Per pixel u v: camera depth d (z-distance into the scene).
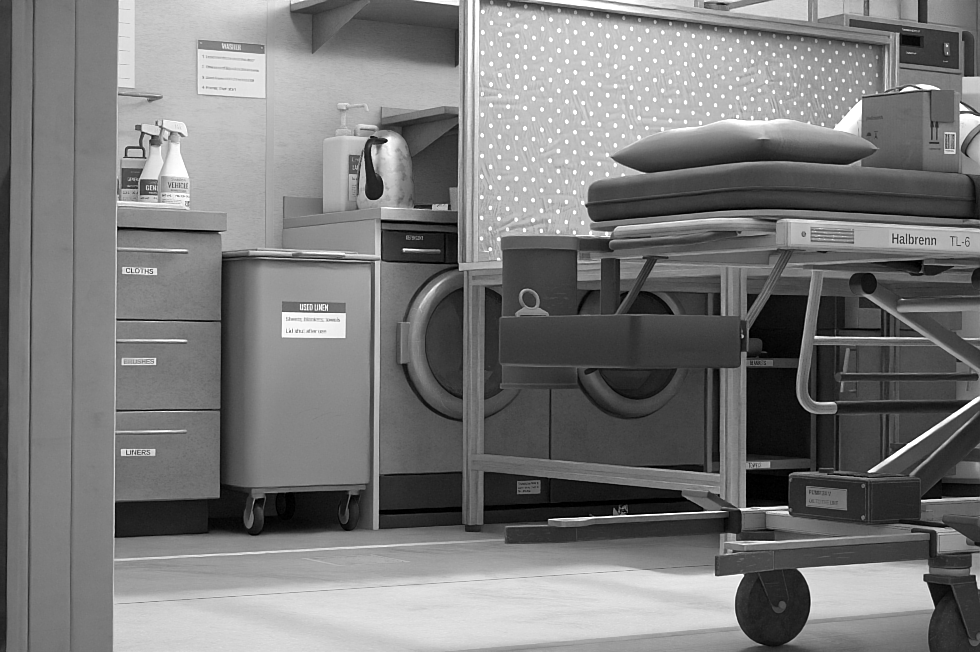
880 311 6.859
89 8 0.999
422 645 3.546
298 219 6.255
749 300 7.189
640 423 6.358
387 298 5.872
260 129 6.312
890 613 4.016
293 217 6.287
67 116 0.991
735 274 4.823
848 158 3.150
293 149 6.373
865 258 3.377
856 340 3.826
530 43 5.972
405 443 5.901
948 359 7.062
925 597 4.287
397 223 5.890
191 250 5.599
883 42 6.695
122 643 3.546
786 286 6.449
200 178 6.201
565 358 2.936
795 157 3.093
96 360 1.000
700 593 4.338
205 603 4.114
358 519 5.773
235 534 5.662
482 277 5.761
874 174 3.057
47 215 0.983
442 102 6.668
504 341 3.074
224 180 6.245
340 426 5.715
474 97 5.818
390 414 5.874
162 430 5.505
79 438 0.994
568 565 4.893
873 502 3.253
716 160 3.134
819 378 6.872
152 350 5.535
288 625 3.793
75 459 0.992
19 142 0.977
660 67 6.235
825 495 3.333
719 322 2.876
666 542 5.501
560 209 6.026
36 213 0.979
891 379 3.895
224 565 4.844
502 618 3.912
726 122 3.141
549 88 6.008
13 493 0.977
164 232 5.556
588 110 6.085
